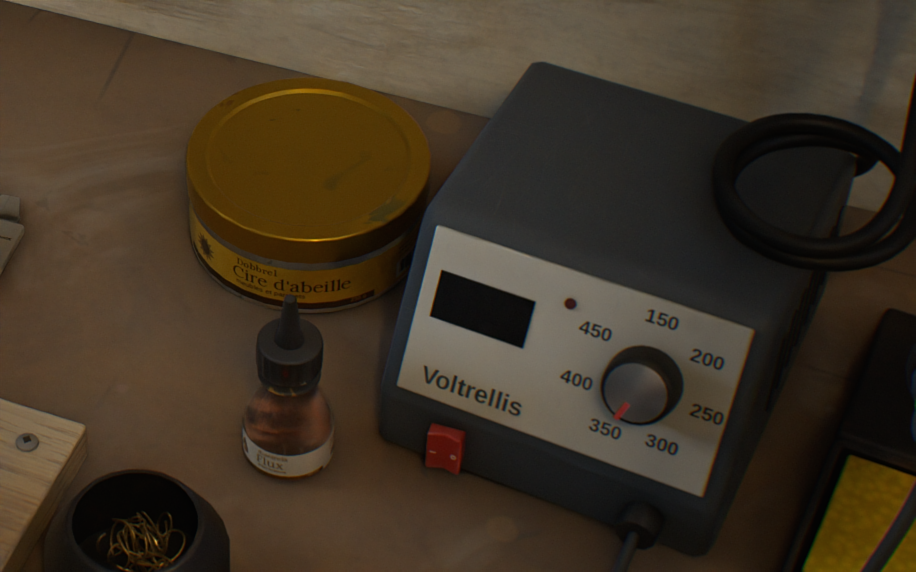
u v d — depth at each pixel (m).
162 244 0.907
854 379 0.832
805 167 0.795
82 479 0.817
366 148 0.880
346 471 0.813
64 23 1.020
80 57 1.001
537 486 0.790
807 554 0.768
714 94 0.902
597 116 0.821
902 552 0.754
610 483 0.768
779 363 0.769
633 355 0.740
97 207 0.926
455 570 0.777
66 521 0.746
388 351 0.856
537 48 0.927
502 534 0.787
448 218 0.775
